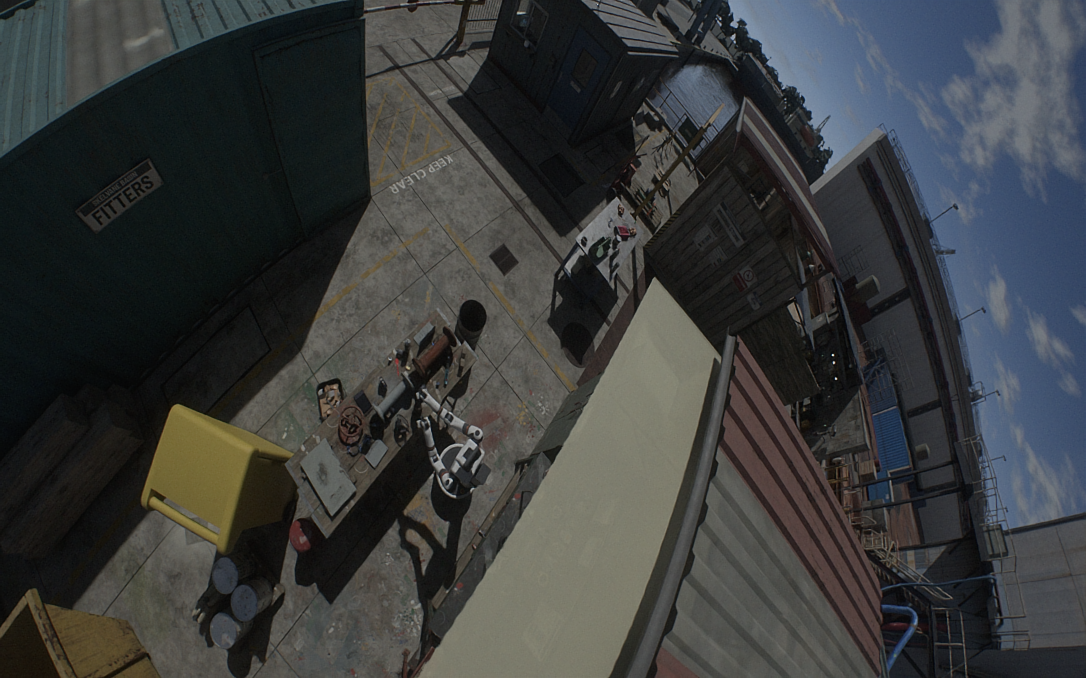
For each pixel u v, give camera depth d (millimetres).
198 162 1551
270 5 1490
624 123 8850
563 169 6316
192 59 1103
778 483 1819
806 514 1824
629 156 8092
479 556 2444
